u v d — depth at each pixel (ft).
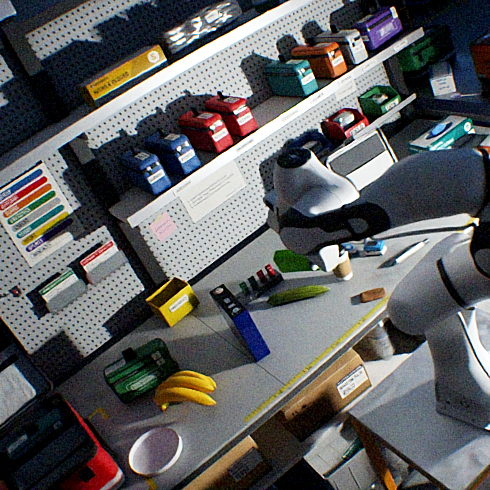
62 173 5.667
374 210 2.983
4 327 4.950
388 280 5.304
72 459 4.562
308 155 3.599
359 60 6.361
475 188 2.608
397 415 4.273
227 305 5.063
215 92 6.309
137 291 6.461
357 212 3.049
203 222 6.672
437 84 7.823
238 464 5.329
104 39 5.509
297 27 6.621
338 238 3.264
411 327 3.463
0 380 5.017
